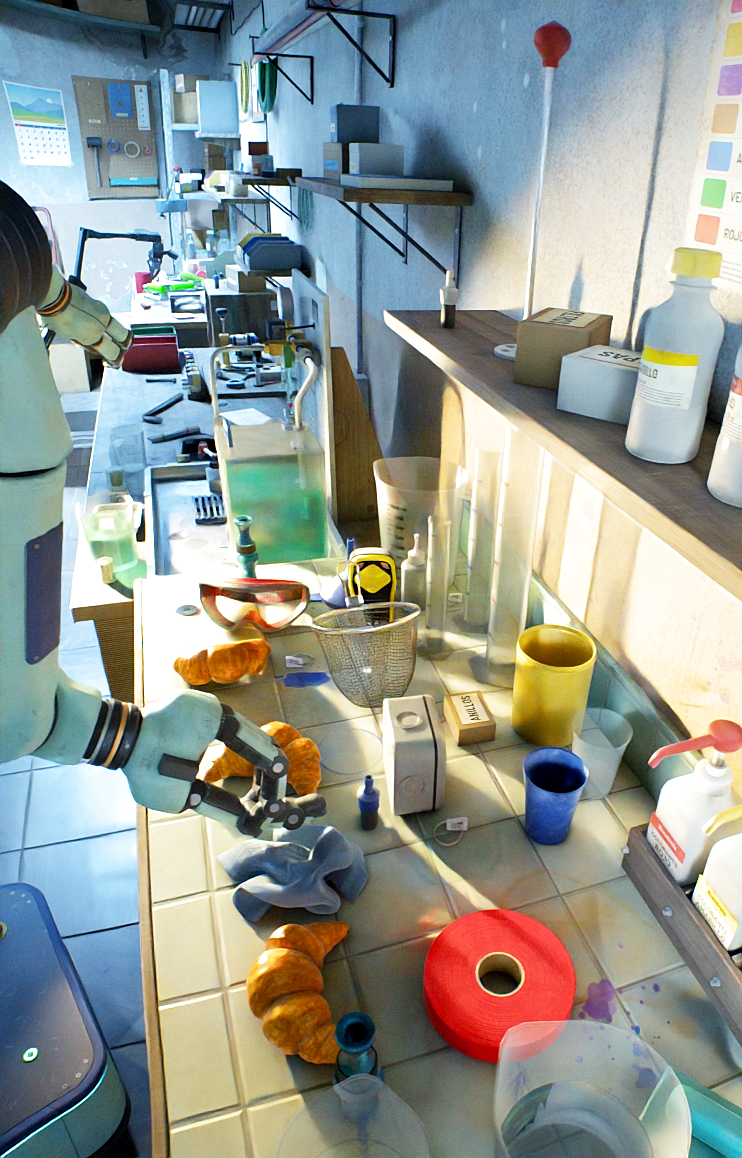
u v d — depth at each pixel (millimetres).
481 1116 565
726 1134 516
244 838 789
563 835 801
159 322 3174
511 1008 619
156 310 3389
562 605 1043
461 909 730
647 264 772
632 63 738
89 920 1627
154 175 4817
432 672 1058
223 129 3775
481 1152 541
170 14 4118
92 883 1713
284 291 1514
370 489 1580
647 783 885
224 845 779
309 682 1021
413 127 1366
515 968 662
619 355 694
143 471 1771
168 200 3881
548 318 766
